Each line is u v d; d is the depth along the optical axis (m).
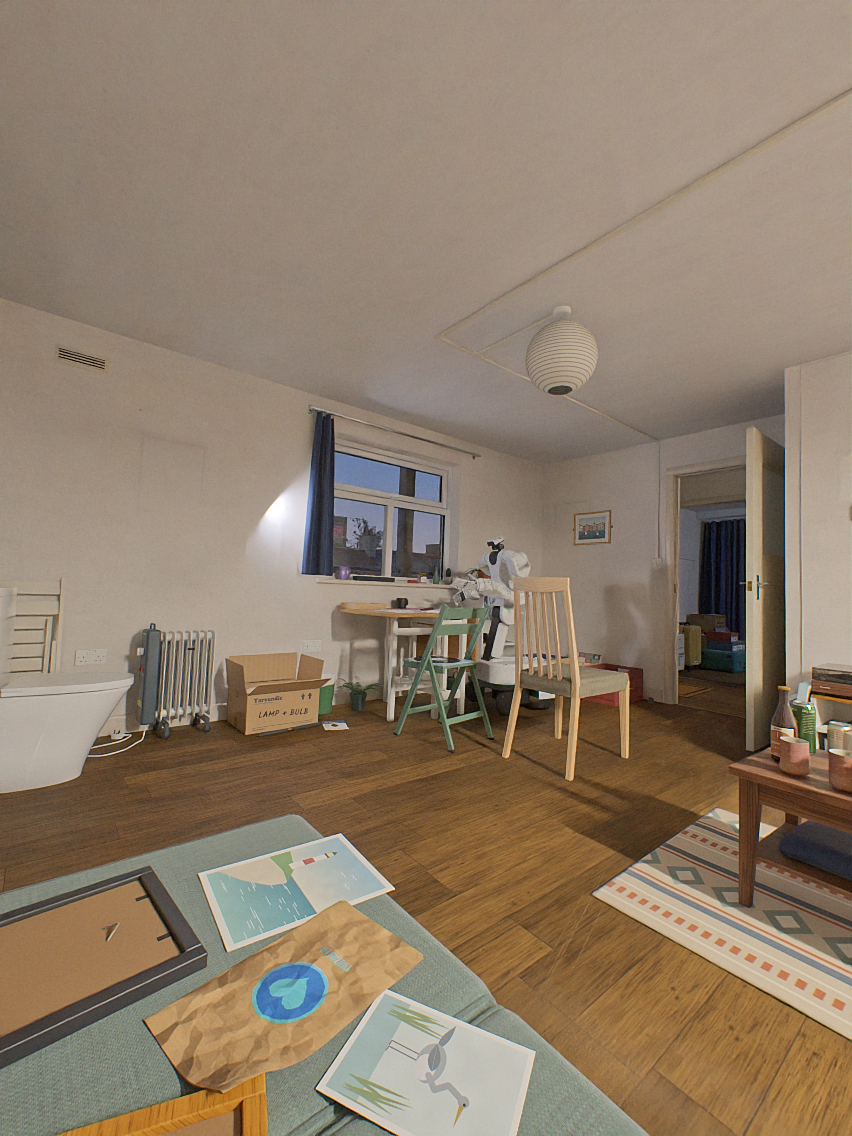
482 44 1.271
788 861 1.426
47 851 1.582
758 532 3.033
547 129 1.497
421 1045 0.497
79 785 2.090
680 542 7.529
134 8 1.221
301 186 1.747
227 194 1.796
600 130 1.493
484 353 2.918
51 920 0.641
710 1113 0.853
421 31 1.247
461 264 2.131
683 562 7.581
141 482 2.916
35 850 1.585
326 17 1.224
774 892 1.505
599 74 1.333
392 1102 0.440
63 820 1.786
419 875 1.528
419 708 3.029
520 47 1.275
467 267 2.149
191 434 3.098
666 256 2.032
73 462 2.708
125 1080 0.452
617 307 2.403
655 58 1.288
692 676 5.714
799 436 2.881
